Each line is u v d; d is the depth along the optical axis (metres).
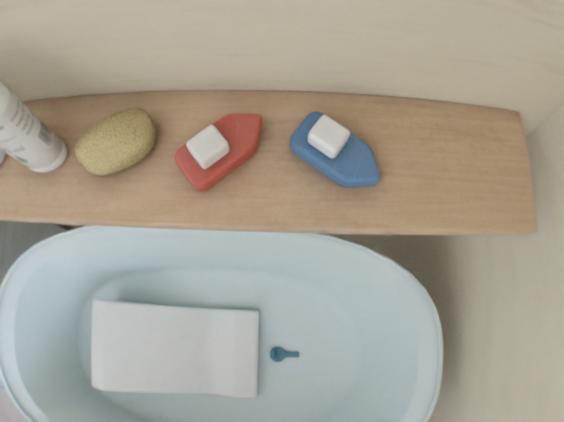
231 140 0.371
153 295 0.825
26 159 0.342
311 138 0.355
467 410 0.579
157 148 0.392
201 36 0.322
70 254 0.674
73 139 0.394
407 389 0.623
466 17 0.277
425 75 0.367
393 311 0.682
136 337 0.718
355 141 0.372
